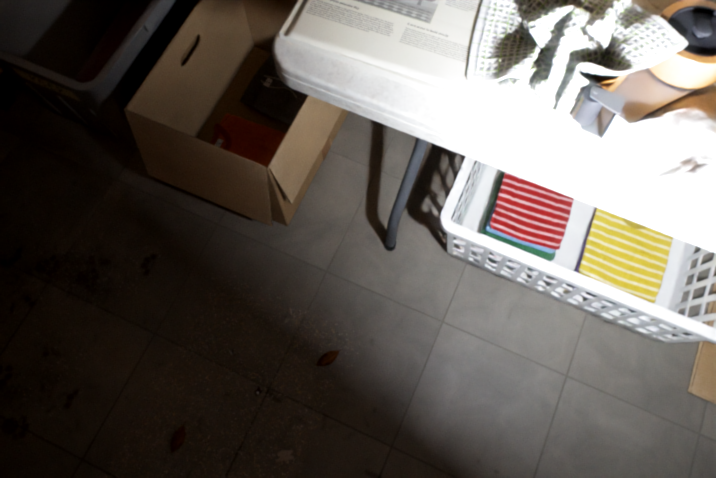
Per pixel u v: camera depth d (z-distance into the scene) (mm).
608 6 737
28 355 1383
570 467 1286
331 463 1293
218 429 1320
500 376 1356
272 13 1511
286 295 1429
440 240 1477
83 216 1509
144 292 1435
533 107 754
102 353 1383
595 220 1432
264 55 1672
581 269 1385
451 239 1315
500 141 741
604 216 1434
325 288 1435
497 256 1457
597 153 734
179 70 1369
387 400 1339
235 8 1500
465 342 1385
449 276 1443
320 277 1445
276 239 1482
